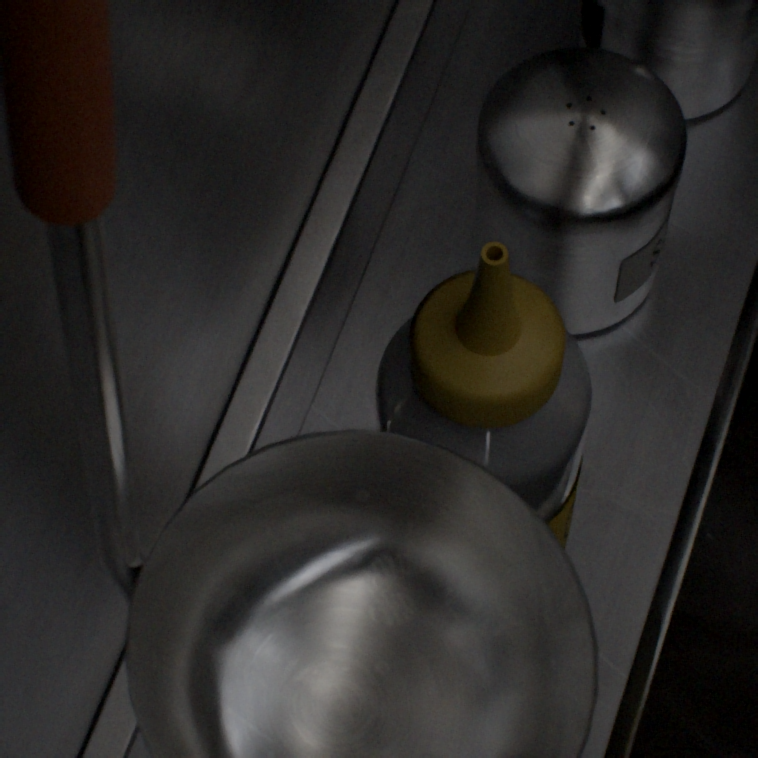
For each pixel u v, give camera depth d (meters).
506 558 0.403
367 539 0.413
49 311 0.499
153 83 0.525
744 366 0.772
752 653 0.724
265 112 0.641
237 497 0.394
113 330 0.297
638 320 0.786
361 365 0.778
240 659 0.406
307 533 0.411
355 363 0.779
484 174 0.725
